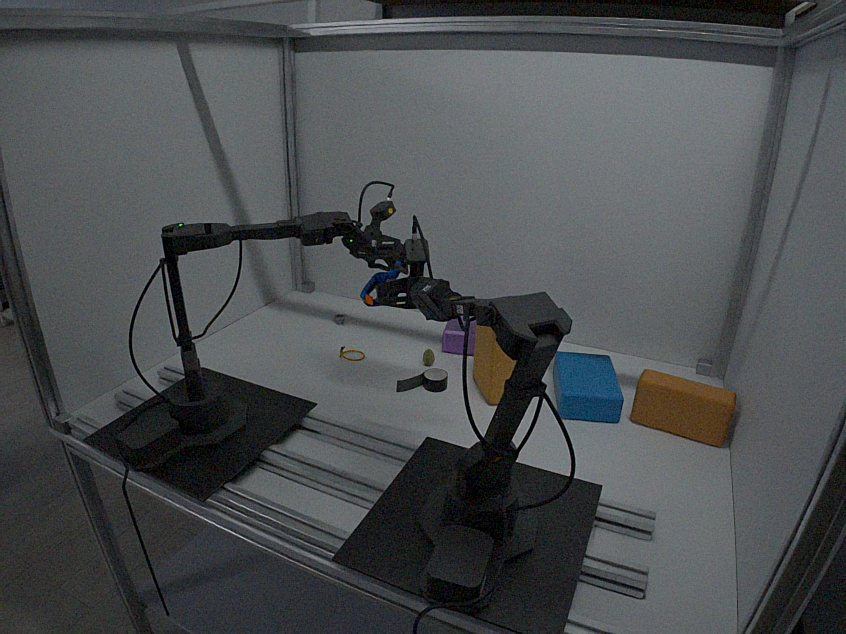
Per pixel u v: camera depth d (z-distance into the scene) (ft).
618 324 5.322
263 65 5.497
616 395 4.208
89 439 3.648
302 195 6.365
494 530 2.869
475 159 5.331
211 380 3.960
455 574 2.540
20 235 3.548
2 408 9.108
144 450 3.363
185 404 3.654
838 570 3.721
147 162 4.462
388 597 2.838
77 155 3.841
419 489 3.347
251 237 3.508
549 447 3.999
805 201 3.038
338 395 4.603
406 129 5.518
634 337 5.299
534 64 4.762
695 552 3.038
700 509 3.373
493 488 2.965
